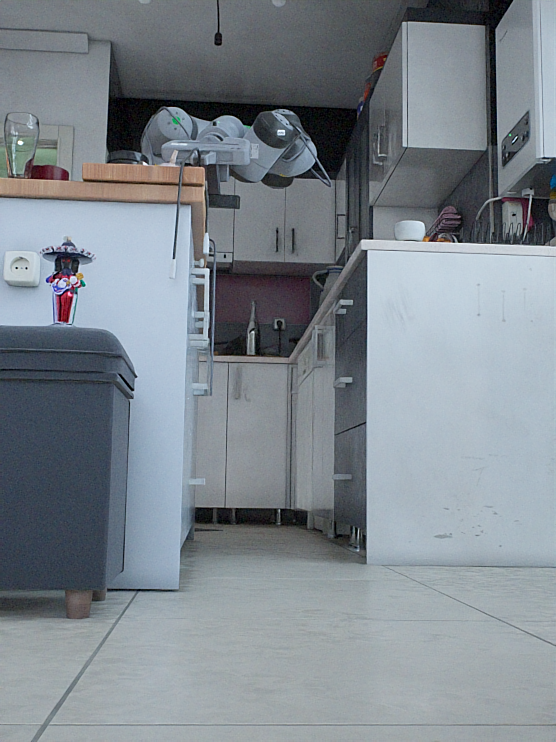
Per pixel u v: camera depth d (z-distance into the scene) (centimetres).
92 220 175.2
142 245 175.2
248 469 463.1
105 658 101.5
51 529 129.7
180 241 175.9
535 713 79.8
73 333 133.8
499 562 235.3
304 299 538.2
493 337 243.6
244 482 462.0
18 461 130.6
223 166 204.0
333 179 516.4
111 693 84.6
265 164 208.3
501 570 223.7
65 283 143.1
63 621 128.1
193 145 194.4
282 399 469.3
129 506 168.2
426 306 243.4
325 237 510.9
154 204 176.5
